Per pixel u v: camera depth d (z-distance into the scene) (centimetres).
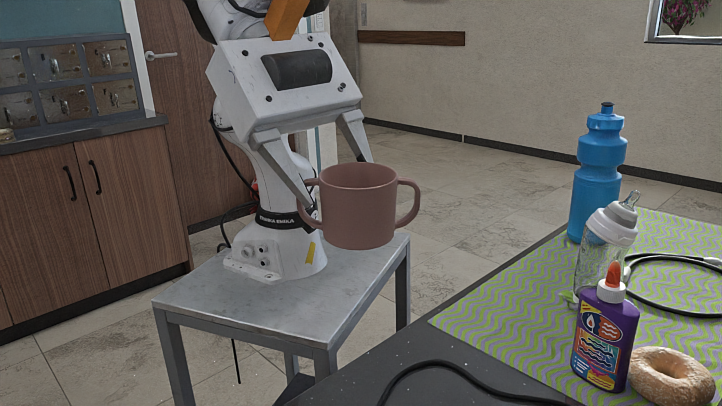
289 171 46.2
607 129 78.9
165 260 231.6
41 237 193.4
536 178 357.7
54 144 187.9
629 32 331.2
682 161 329.6
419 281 232.4
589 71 357.2
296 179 46.2
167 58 268.6
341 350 188.2
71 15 223.8
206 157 298.5
